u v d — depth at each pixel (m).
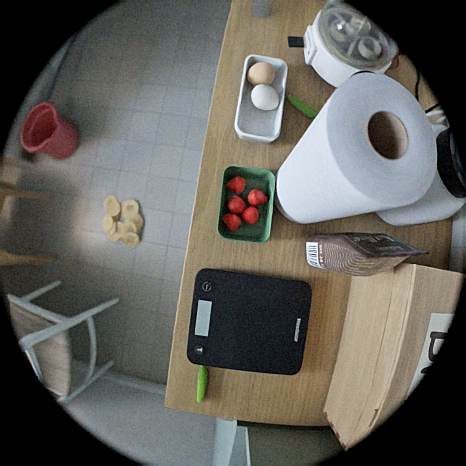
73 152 1.325
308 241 0.378
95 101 1.344
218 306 0.375
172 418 1.012
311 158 0.211
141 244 1.295
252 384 0.385
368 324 0.320
